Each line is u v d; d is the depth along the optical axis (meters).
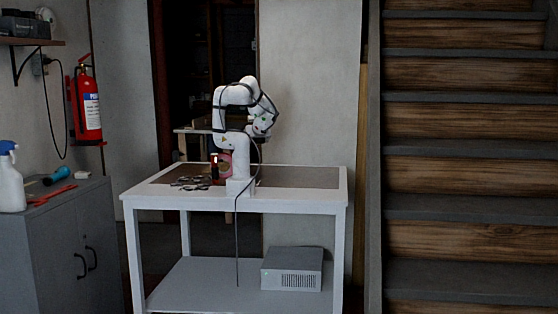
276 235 3.164
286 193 2.262
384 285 1.526
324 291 2.622
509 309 1.517
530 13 2.316
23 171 2.375
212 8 6.325
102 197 2.373
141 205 2.214
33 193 2.103
